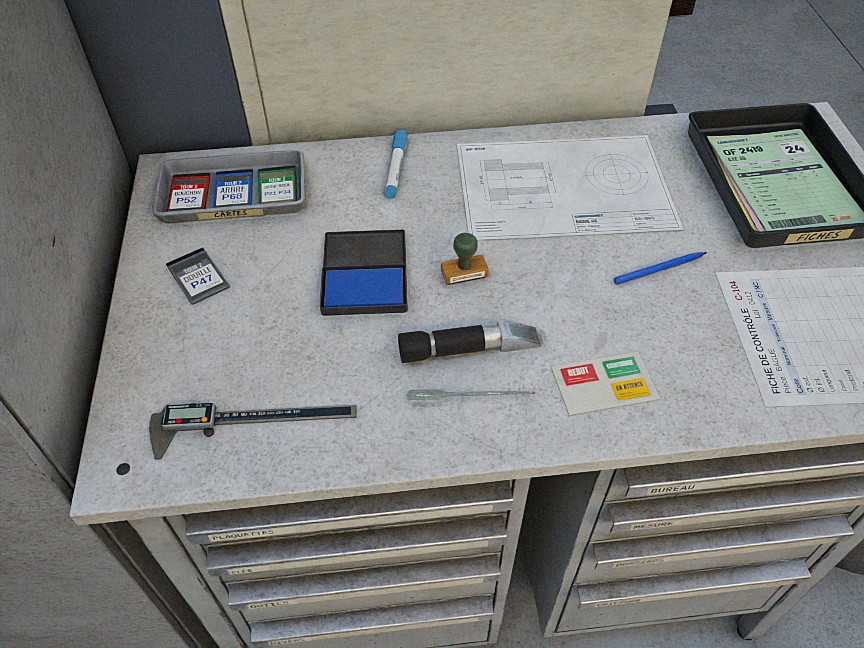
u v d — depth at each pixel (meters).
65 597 1.067
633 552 1.102
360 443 0.859
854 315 0.967
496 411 0.884
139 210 1.101
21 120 0.829
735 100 2.794
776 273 1.013
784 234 1.023
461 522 0.997
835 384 0.902
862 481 1.029
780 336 0.947
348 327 0.963
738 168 1.133
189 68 1.091
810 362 0.922
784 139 1.174
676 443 0.855
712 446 0.852
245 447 0.857
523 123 1.230
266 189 1.113
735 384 0.904
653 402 0.889
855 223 1.022
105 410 0.889
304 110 1.166
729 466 0.931
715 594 1.356
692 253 1.026
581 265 1.026
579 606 1.235
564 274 1.016
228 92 1.128
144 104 1.128
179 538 0.962
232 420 0.875
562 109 1.217
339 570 1.087
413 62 1.123
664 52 2.994
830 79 2.871
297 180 1.136
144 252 1.049
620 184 1.127
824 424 0.869
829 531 1.119
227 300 0.993
